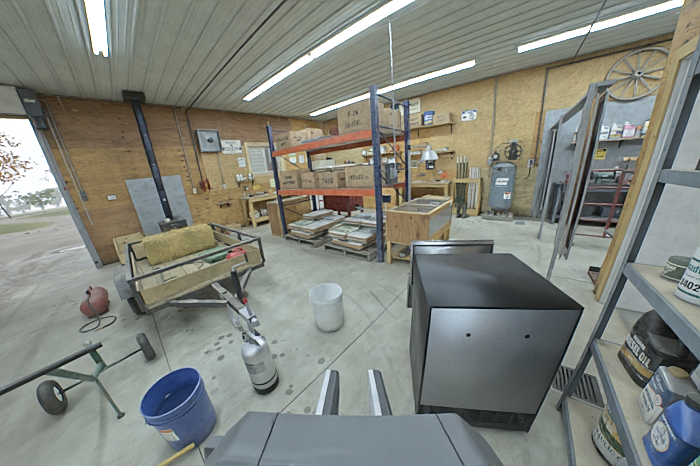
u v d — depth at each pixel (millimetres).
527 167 4579
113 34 2178
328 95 5256
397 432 73
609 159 3660
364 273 2926
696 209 1291
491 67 4030
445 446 66
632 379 681
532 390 870
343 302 2324
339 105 5983
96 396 1340
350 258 3454
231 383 1434
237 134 5812
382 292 2441
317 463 62
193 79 3501
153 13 1995
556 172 4257
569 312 717
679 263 580
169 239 2730
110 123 3816
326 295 2075
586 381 1184
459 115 5170
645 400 585
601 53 3317
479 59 3674
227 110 5473
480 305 791
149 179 4445
